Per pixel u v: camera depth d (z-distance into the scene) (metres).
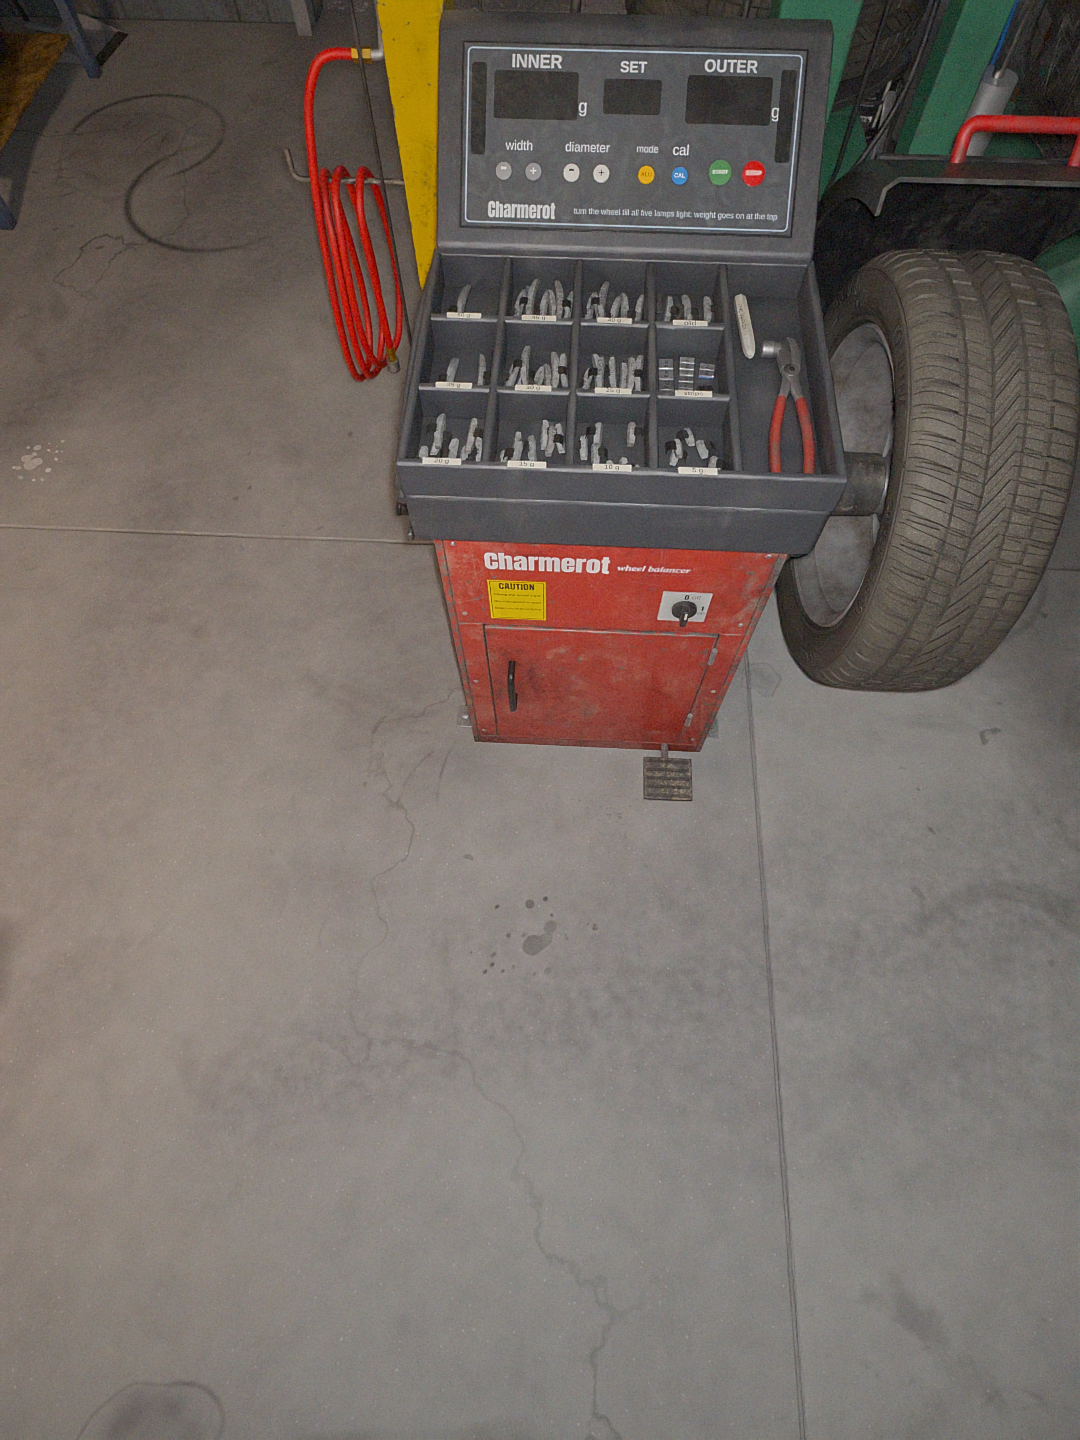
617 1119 1.363
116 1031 1.427
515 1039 1.420
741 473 0.887
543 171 1.031
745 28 0.998
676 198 1.032
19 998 1.452
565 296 1.098
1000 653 1.780
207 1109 1.370
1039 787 1.636
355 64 2.909
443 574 1.123
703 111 1.012
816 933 1.504
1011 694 1.733
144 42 2.981
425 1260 1.273
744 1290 1.255
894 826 1.598
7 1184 1.321
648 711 1.475
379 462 2.037
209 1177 1.325
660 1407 1.190
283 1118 1.364
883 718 1.707
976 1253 1.276
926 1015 1.438
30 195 2.551
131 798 1.627
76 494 1.990
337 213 1.401
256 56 2.935
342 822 1.603
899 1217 1.299
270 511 1.965
